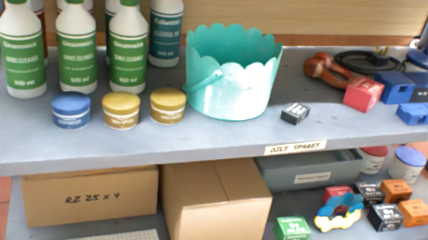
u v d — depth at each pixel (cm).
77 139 71.5
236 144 76.0
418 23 125.9
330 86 99.6
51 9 95.1
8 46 73.8
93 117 77.4
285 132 81.1
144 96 85.6
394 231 112.5
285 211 113.8
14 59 75.0
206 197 90.3
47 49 89.9
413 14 123.6
